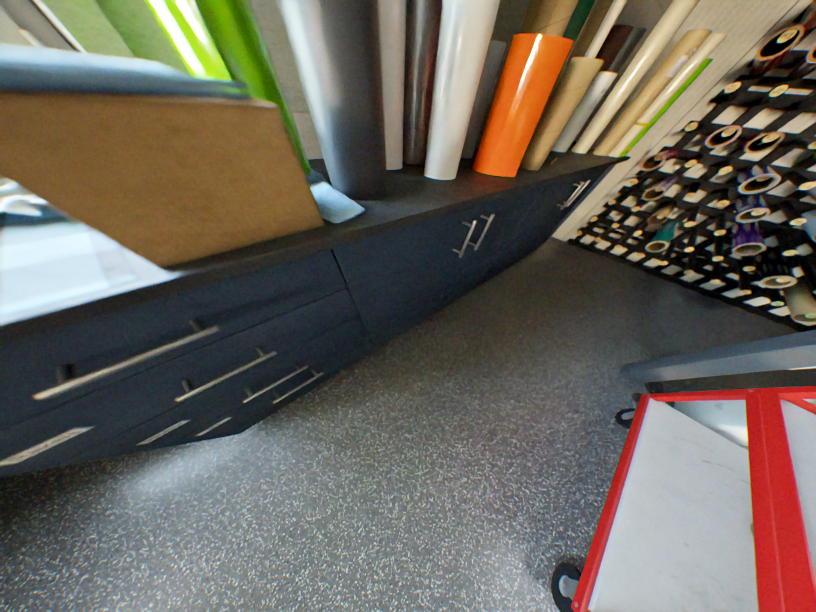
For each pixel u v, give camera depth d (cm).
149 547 61.0
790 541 38.4
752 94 110.7
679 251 172.3
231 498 69.4
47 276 21.5
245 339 40.1
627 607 49.9
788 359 67.9
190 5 23.0
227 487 71.1
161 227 21.3
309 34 23.8
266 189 24.9
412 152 63.0
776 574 36.7
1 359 20.6
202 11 24.0
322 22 22.9
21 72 12.4
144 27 32.4
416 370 107.1
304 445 81.2
